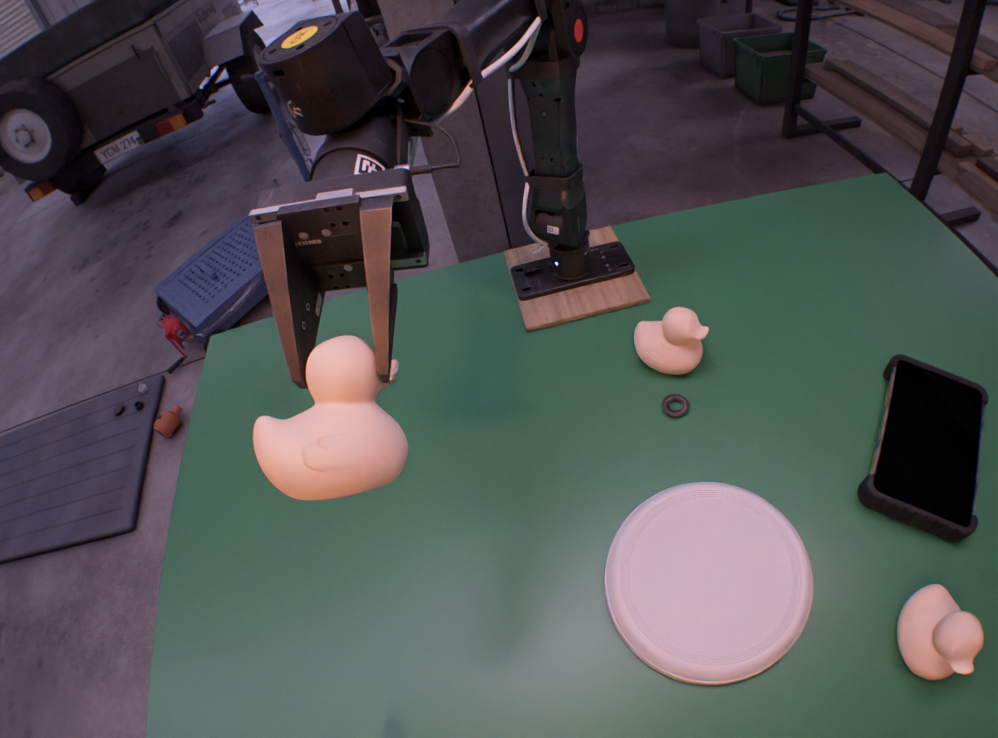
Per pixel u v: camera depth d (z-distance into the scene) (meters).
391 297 0.335
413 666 0.521
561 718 0.463
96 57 2.481
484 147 1.622
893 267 0.730
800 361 0.662
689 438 0.628
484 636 0.529
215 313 1.961
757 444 0.603
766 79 2.400
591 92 2.915
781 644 0.440
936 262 0.719
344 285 0.348
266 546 0.641
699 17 2.974
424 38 0.395
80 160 2.919
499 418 0.700
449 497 0.642
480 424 0.700
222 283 2.251
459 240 1.880
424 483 0.660
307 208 0.289
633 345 0.733
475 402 0.724
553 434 0.670
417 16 1.272
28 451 1.907
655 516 0.550
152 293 2.497
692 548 0.520
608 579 0.524
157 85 2.738
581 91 2.945
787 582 0.475
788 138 2.298
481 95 1.487
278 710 0.507
